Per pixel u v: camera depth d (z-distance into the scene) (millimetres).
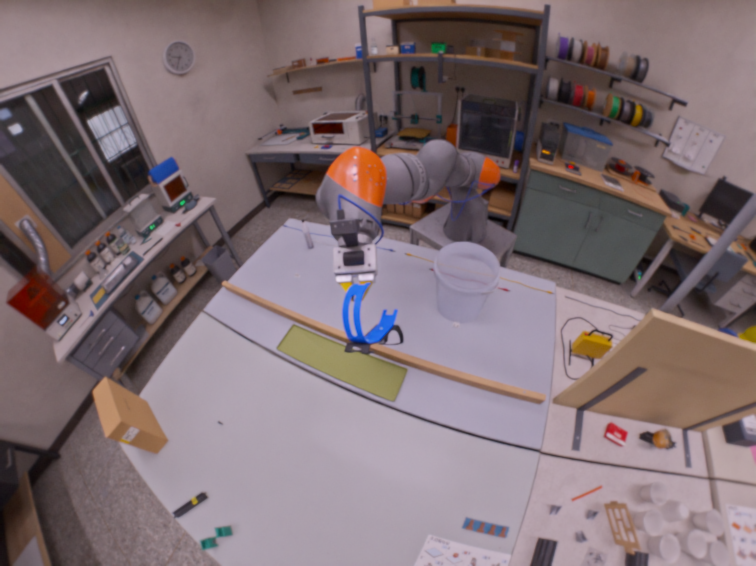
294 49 1975
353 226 413
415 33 1582
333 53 1924
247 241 2551
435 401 690
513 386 655
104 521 733
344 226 414
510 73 1553
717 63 678
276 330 879
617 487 433
